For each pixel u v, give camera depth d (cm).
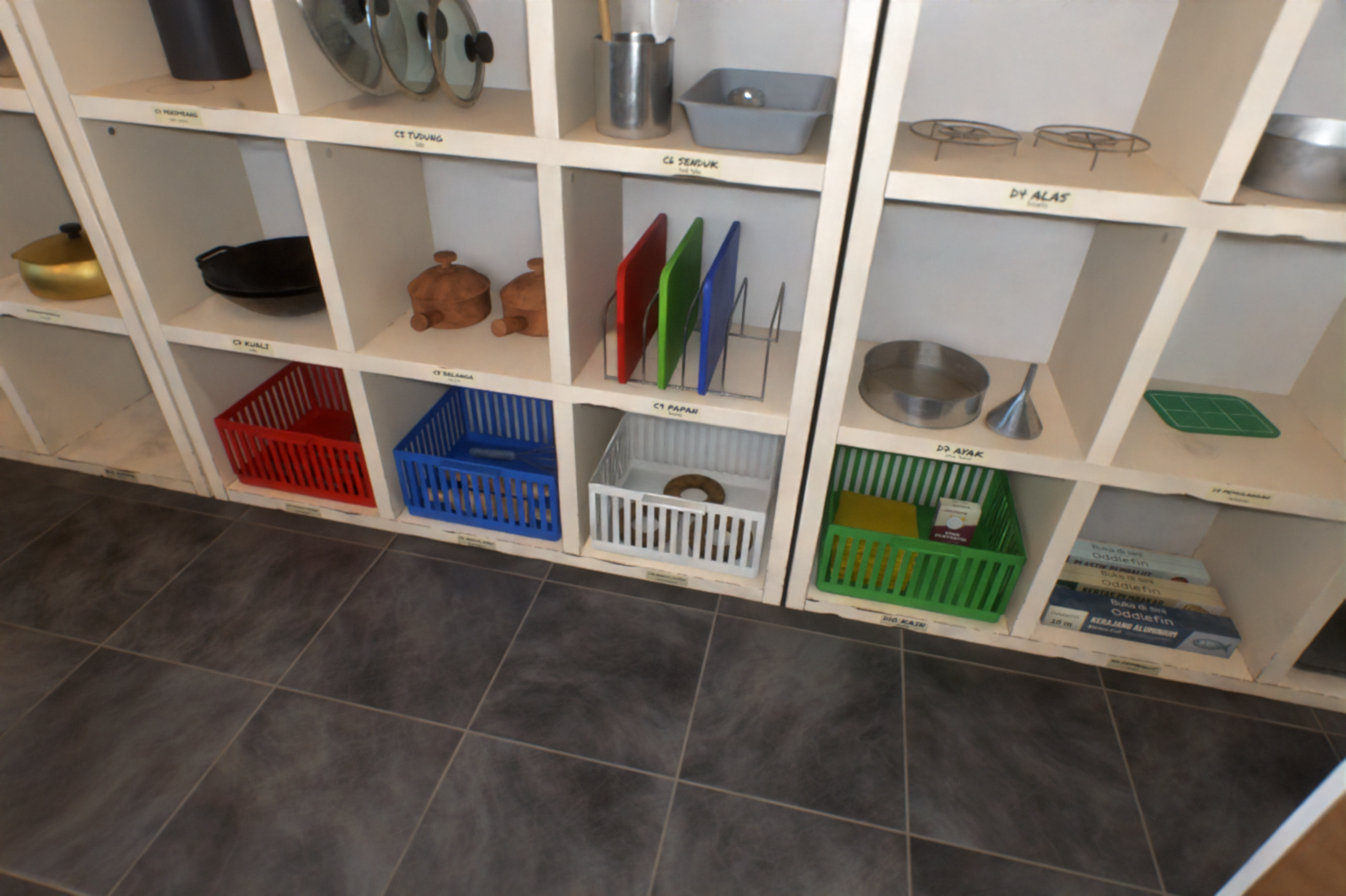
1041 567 124.9
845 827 108.6
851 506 146.4
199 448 155.5
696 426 163.3
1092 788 114.9
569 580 147.1
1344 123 99.3
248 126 112.4
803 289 140.6
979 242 128.8
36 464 171.2
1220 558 143.7
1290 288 122.0
